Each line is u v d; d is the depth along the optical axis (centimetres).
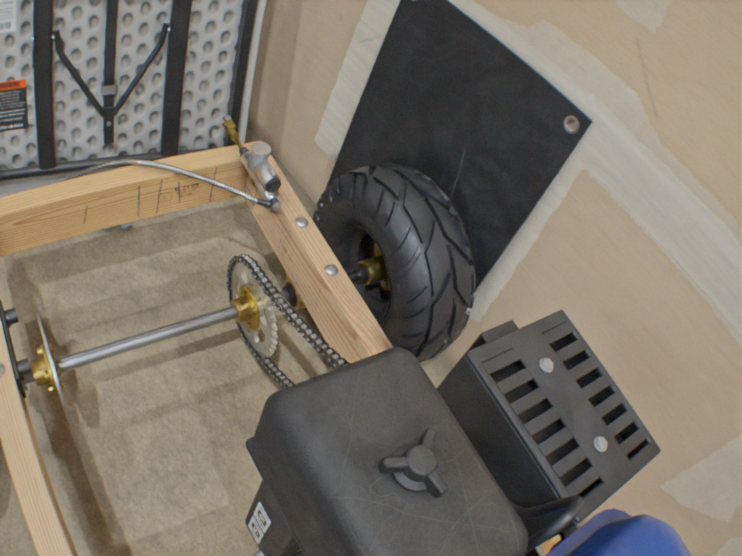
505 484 39.2
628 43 68.0
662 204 73.3
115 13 94.5
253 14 106.2
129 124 114.0
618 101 72.7
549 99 80.3
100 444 88.8
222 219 125.0
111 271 108.8
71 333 98.5
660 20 63.1
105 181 83.7
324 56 115.1
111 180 84.1
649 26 64.7
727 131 62.1
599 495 35.6
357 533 26.0
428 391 31.5
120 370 97.7
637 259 79.4
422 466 27.0
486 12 83.0
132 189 86.4
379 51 101.6
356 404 29.8
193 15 105.1
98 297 104.6
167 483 89.0
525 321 100.4
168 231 118.7
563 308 93.1
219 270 117.0
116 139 114.9
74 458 85.8
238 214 127.2
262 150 88.5
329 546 27.4
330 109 119.8
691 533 85.2
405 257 89.9
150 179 86.9
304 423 28.4
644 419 87.1
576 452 37.1
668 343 79.6
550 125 81.8
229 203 128.3
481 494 28.7
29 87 98.6
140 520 83.8
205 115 120.9
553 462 37.8
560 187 85.5
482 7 83.1
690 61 62.4
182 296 110.7
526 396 38.7
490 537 27.4
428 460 27.3
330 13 108.9
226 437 97.1
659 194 73.1
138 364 99.6
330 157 125.6
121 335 101.7
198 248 118.6
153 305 107.5
